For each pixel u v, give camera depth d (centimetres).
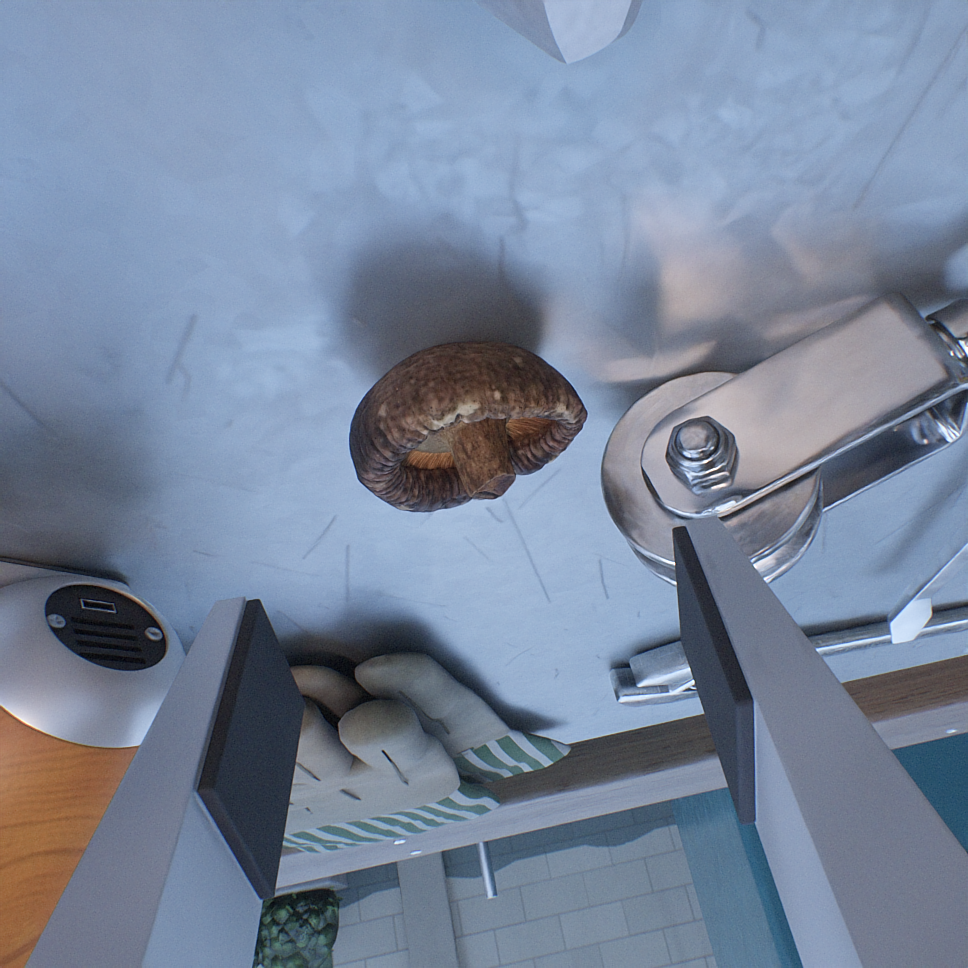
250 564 24.0
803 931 9.2
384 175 13.5
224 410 17.8
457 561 26.6
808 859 8.3
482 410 15.4
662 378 20.0
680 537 12.0
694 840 368.6
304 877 67.2
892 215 16.7
